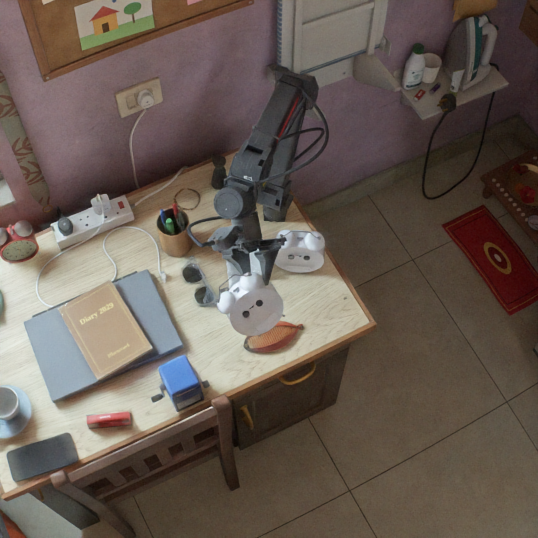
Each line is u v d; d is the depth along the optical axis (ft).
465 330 8.159
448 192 9.038
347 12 5.897
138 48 5.434
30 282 5.941
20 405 5.394
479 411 7.698
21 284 5.932
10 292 5.896
